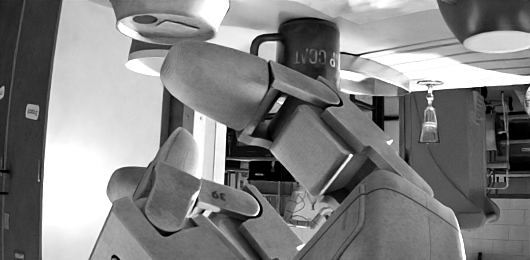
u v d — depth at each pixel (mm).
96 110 1295
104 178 1309
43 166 1152
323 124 143
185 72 139
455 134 3317
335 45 542
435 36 571
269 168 4867
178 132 149
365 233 109
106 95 1325
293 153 147
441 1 313
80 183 1241
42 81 1211
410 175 137
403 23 533
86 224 1248
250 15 536
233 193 182
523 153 5400
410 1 451
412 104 3544
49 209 1155
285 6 502
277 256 165
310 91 149
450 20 311
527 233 5584
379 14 503
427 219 115
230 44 662
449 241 113
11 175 1289
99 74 1306
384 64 728
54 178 1174
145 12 213
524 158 5748
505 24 277
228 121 148
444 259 106
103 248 109
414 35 575
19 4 1421
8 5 1495
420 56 668
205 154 1497
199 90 141
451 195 3263
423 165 3431
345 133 141
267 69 148
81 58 1255
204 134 1491
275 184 8238
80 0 1250
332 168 138
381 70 710
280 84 143
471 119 3452
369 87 849
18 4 1427
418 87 897
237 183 8769
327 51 532
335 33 544
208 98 142
